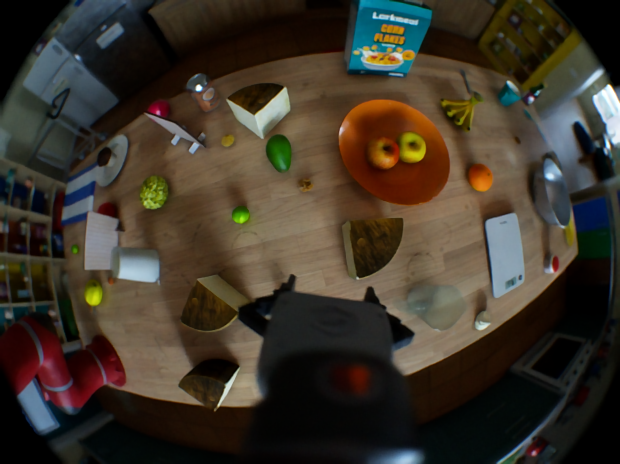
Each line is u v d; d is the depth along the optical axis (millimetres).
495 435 624
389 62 476
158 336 475
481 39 1472
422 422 1245
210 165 517
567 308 1205
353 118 472
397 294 481
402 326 206
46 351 138
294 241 496
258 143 520
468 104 483
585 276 927
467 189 502
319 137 519
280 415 55
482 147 515
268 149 463
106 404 1238
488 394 1156
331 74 541
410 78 540
